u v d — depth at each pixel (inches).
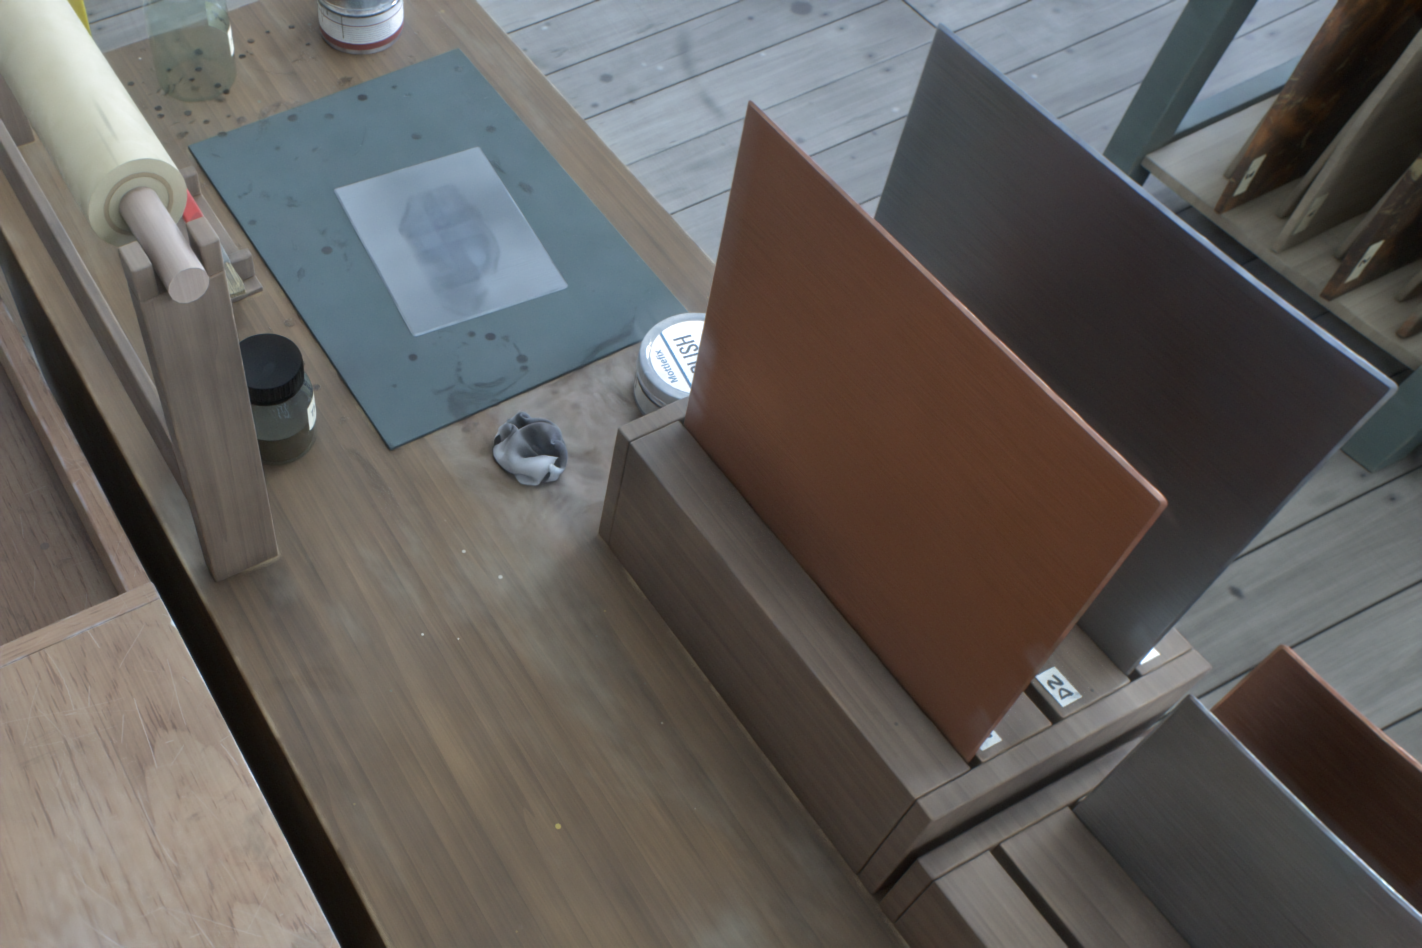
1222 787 27.33
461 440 43.15
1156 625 30.77
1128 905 31.34
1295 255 78.21
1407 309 75.79
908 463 28.10
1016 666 27.89
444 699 38.24
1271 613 73.75
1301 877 26.57
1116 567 23.90
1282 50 97.40
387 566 40.67
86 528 41.10
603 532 40.72
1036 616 26.54
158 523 42.15
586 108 96.59
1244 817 27.18
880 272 26.13
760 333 31.08
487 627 39.47
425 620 39.64
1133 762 29.55
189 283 29.81
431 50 53.27
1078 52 98.34
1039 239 28.73
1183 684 32.38
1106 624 32.29
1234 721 29.71
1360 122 71.83
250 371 40.08
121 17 102.95
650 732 37.57
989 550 26.94
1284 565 75.32
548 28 101.31
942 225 31.23
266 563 40.81
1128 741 33.51
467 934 34.67
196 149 50.31
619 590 40.05
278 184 49.26
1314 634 73.20
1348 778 27.64
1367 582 74.64
